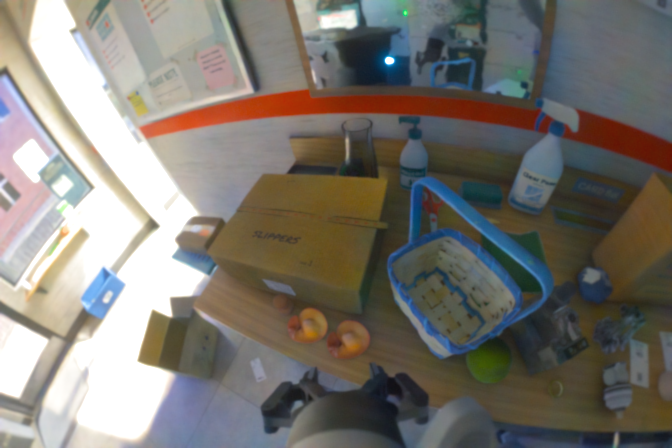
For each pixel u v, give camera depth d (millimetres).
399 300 356
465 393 285
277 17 449
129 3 448
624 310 211
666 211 137
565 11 189
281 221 460
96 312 1584
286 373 1146
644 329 195
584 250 347
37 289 1187
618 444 157
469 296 351
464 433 73
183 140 988
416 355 346
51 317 1369
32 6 462
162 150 1128
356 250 378
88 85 1350
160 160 1222
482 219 220
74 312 1585
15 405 922
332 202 460
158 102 795
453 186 563
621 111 234
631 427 120
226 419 1025
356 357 370
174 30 512
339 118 629
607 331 224
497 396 264
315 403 132
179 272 1801
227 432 977
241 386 1137
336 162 737
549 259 368
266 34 494
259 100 677
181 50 571
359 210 428
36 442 868
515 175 490
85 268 1684
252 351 1263
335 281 350
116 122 1707
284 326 436
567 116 270
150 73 682
